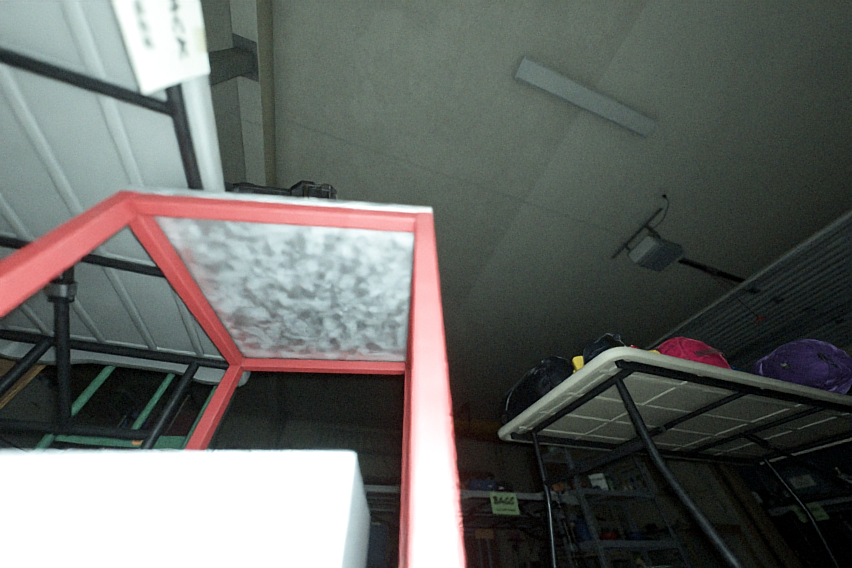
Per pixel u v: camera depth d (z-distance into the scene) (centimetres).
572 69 200.8
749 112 222.1
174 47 32.2
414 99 211.0
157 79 30.7
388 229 45.2
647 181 258.9
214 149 44.4
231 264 52.4
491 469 666.5
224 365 83.3
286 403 550.2
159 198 41.8
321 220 43.8
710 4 179.6
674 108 219.0
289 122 219.5
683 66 201.1
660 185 261.8
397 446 633.7
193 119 40.0
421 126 223.6
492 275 333.6
